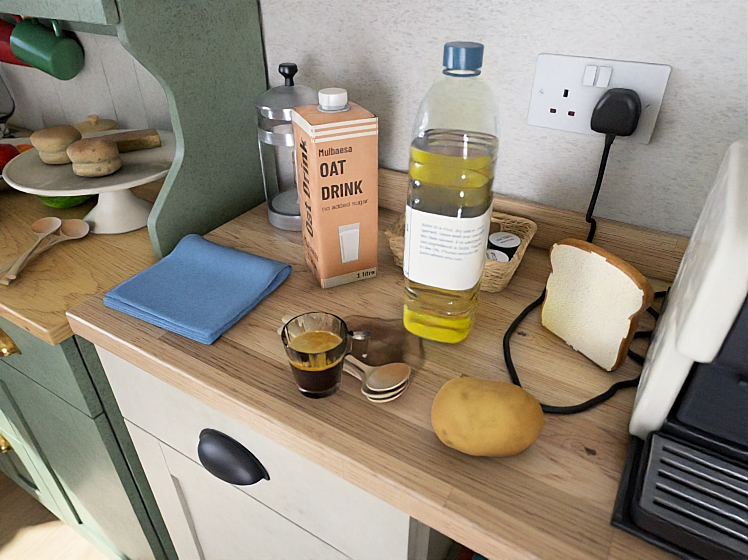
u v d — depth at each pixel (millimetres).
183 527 794
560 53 611
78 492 1049
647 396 404
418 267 499
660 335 430
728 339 297
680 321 333
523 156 693
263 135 692
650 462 385
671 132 590
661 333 428
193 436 601
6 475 1449
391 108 762
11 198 946
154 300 594
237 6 746
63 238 800
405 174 779
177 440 634
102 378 729
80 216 885
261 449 525
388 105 762
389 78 741
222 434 552
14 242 810
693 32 537
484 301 610
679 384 385
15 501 1382
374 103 773
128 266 750
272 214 758
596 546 365
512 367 507
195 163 762
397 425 455
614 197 657
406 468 418
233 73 775
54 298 684
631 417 433
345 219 593
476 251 479
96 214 842
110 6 594
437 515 395
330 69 785
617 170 640
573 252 500
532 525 378
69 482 1048
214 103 761
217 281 628
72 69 1014
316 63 792
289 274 659
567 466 420
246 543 705
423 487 404
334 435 446
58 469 1044
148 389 604
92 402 728
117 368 623
